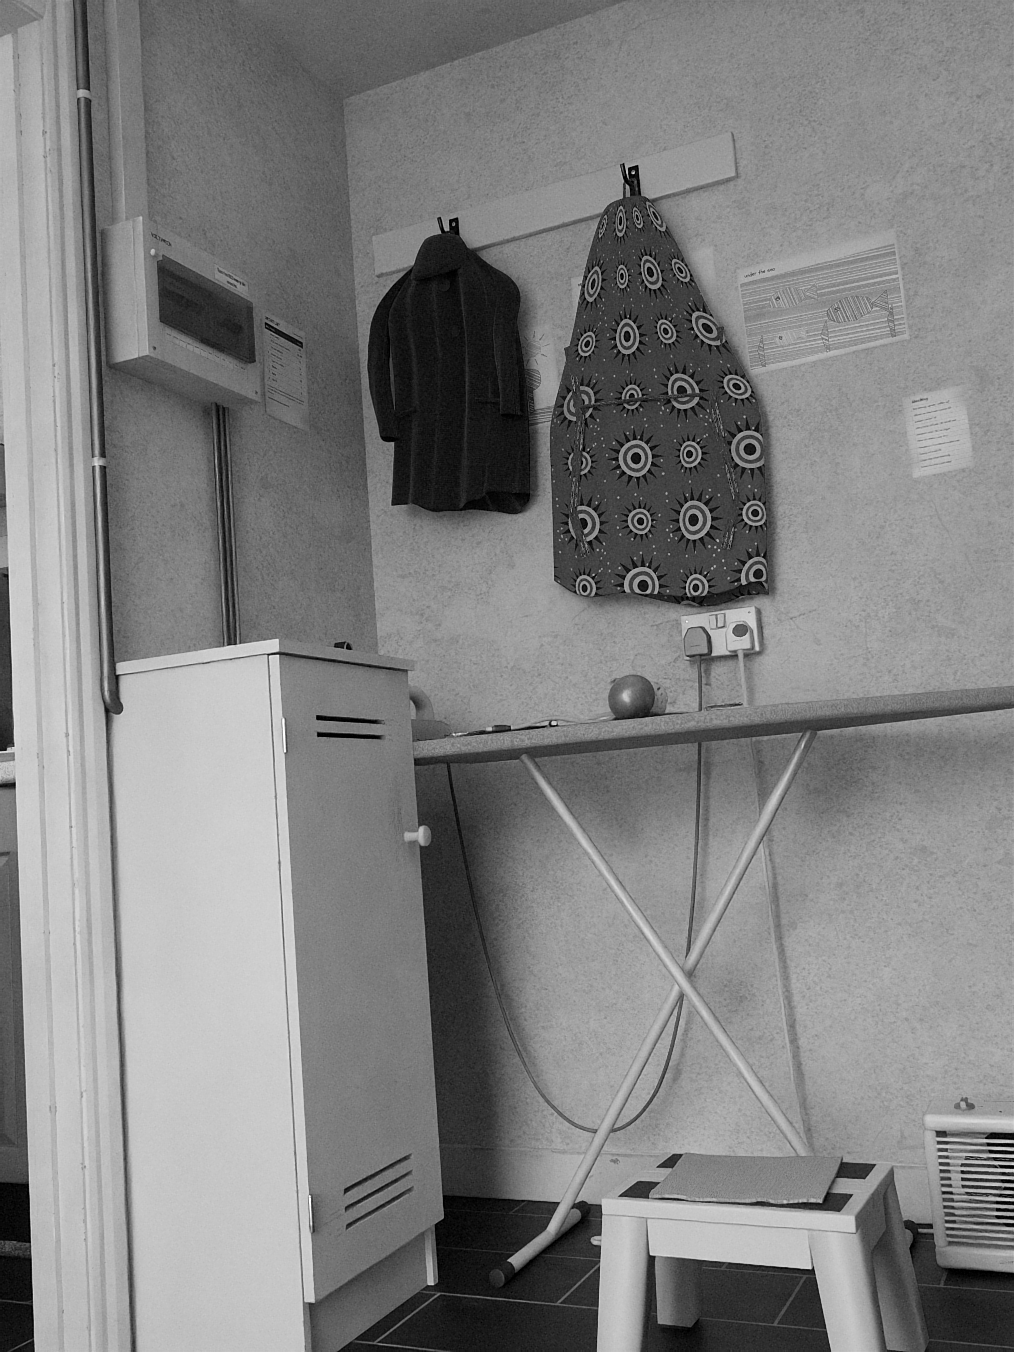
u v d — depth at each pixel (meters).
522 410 2.586
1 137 2.046
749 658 2.435
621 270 2.494
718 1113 2.403
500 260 2.715
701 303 2.451
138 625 2.098
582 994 2.531
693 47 2.564
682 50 2.574
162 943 1.935
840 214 2.418
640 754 2.513
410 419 2.676
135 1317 1.911
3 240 2.045
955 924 2.251
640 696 2.112
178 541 2.213
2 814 2.423
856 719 2.007
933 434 2.320
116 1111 1.910
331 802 1.965
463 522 2.711
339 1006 1.923
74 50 2.089
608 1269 1.688
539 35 2.711
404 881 2.135
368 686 2.101
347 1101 1.914
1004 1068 2.203
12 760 2.479
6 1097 2.376
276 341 2.554
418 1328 1.936
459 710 2.686
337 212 2.831
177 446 2.240
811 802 2.369
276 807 1.869
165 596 2.166
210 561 2.287
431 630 2.726
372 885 2.044
